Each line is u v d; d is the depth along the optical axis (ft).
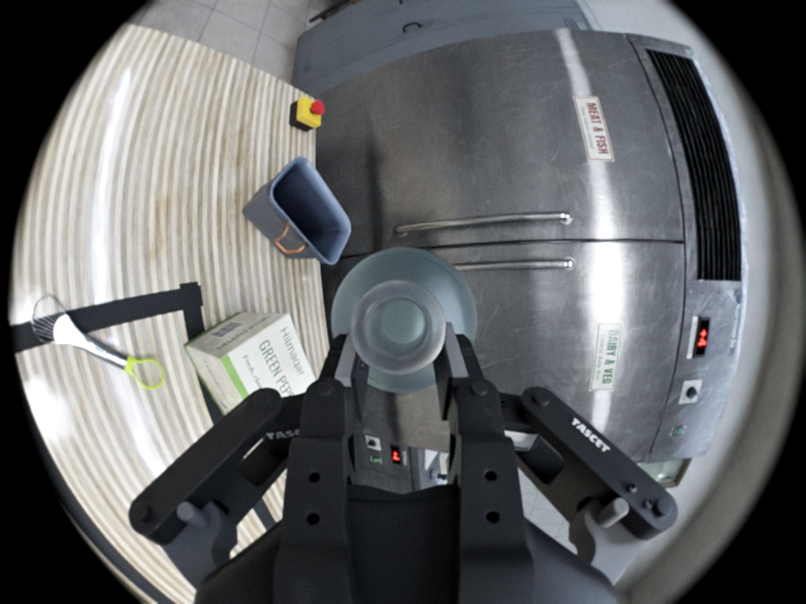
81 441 0.454
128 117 0.615
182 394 1.085
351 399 0.261
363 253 2.718
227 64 1.070
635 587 3.471
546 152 1.820
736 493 1.711
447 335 0.331
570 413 0.204
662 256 1.541
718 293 1.290
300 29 3.890
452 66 1.947
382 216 2.552
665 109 1.192
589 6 2.380
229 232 1.403
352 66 3.504
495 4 2.281
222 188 1.313
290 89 1.664
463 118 2.041
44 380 0.331
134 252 0.846
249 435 0.178
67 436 0.383
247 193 1.496
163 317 1.019
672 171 1.337
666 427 1.637
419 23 2.856
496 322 2.268
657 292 1.607
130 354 0.824
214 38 2.206
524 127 1.844
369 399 3.024
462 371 0.269
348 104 2.484
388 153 2.405
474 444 0.168
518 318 2.180
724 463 2.558
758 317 2.185
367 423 3.117
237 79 1.191
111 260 0.726
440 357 0.315
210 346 1.026
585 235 1.825
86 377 0.569
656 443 1.691
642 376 1.744
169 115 0.849
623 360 1.817
